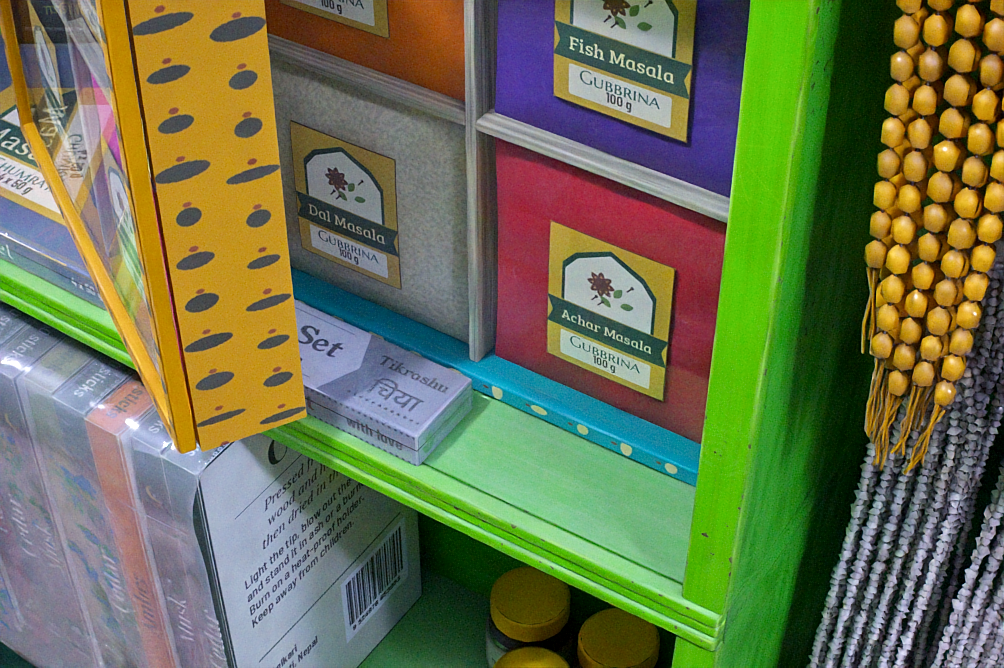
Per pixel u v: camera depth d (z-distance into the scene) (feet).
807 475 2.183
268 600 2.848
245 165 1.946
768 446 1.935
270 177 1.975
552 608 3.133
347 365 2.339
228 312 2.076
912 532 2.144
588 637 3.080
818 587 2.579
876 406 1.794
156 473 2.582
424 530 3.409
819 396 2.067
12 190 2.658
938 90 1.546
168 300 2.019
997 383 2.189
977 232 1.573
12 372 2.667
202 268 2.012
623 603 2.160
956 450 2.060
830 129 1.669
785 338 1.816
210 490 2.550
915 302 1.662
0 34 3.153
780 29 1.503
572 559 2.164
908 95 1.531
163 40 1.784
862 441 2.428
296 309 2.429
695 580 2.055
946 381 1.726
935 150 1.542
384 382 2.313
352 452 2.307
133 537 2.738
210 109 1.872
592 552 2.157
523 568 3.208
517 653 3.051
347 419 2.298
